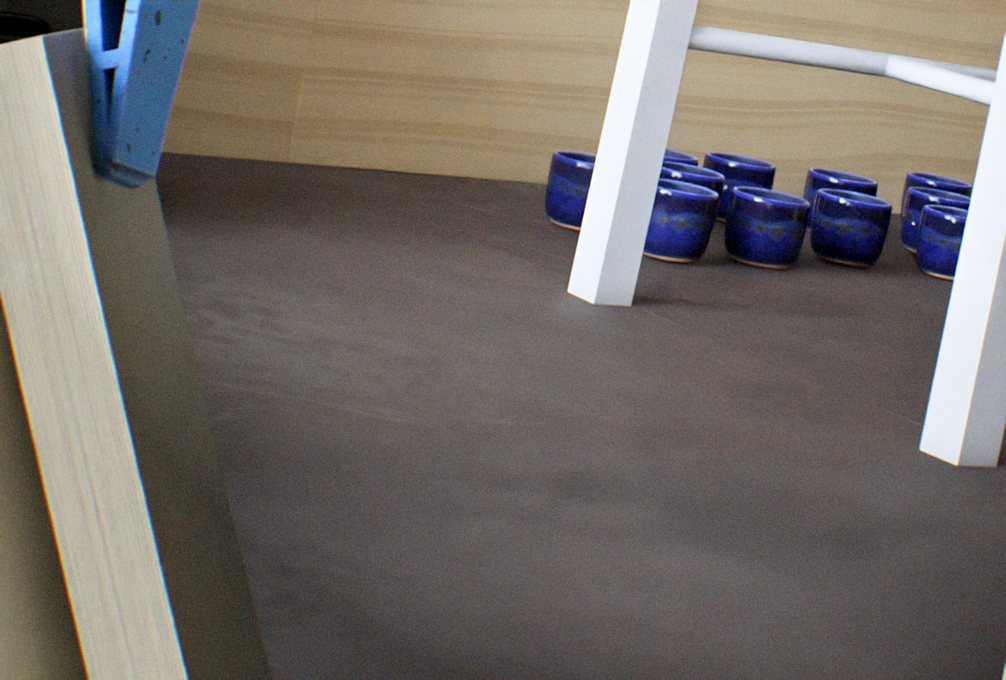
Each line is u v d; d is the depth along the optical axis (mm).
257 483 1181
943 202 2412
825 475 1428
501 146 2368
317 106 2227
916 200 2423
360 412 1358
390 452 1286
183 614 400
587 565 1154
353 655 969
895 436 1572
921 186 2559
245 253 1750
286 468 1217
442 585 1080
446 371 1502
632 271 1841
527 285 1845
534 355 1600
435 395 1434
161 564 390
